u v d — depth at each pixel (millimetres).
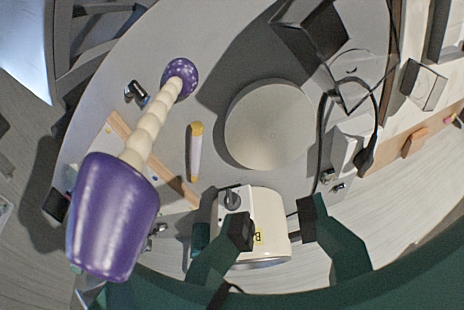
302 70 139
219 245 66
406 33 80
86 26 515
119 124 164
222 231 74
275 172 258
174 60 125
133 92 139
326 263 302
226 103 169
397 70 135
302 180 281
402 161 306
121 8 391
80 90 857
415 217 187
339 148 188
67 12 56
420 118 187
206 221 411
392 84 164
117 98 150
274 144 189
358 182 386
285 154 202
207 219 400
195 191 296
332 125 188
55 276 394
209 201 325
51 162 689
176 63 123
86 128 174
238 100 150
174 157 228
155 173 217
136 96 142
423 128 201
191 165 218
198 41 120
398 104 179
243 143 188
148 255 554
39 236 394
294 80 148
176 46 121
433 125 191
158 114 87
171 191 250
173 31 110
